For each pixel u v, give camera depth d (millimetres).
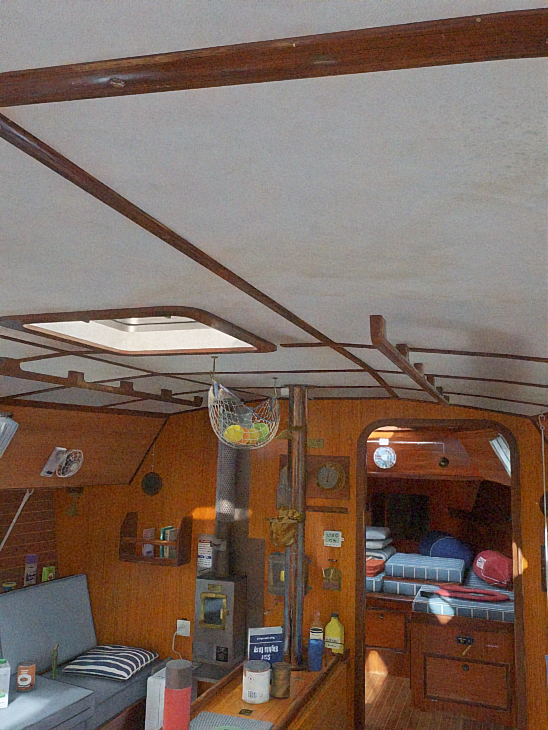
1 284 1155
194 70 435
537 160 513
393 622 4567
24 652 3165
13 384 2511
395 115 471
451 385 2390
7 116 554
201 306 1290
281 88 454
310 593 3278
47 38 427
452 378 2165
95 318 1386
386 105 459
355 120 486
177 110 505
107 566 3728
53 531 3879
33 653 3213
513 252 752
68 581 3603
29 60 458
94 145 593
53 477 3257
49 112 537
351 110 472
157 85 461
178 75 444
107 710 2933
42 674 3241
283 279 1034
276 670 2311
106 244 907
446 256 802
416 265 858
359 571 3198
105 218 803
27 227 845
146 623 3584
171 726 1861
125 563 3688
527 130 469
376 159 549
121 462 3614
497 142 493
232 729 1891
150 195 711
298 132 517
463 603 3992
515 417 3052
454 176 564
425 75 416
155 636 3552
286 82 445
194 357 2030
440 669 3906
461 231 704
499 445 3548
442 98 441
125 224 823
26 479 3121
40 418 3001
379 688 4282
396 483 6135
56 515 3910
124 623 3633
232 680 2468
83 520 3835
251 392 3243
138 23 398
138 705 3183
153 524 3661
